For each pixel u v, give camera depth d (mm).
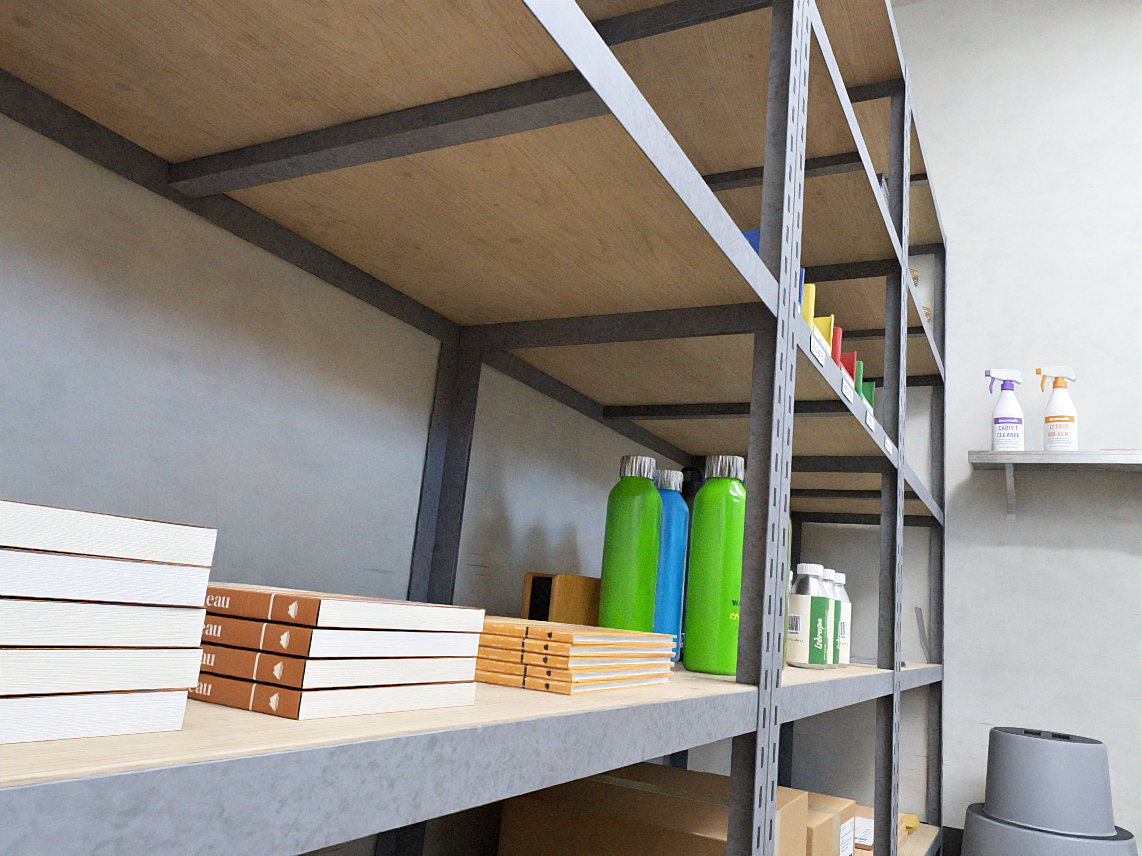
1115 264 2541
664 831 1006
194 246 839
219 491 861
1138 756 2259
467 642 510
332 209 871
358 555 1035
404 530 1110
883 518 1779
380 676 443
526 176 765
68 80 683
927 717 2506
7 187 687
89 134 738
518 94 624
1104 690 2324
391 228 904
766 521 951
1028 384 2577
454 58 607
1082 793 2008
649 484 1132
